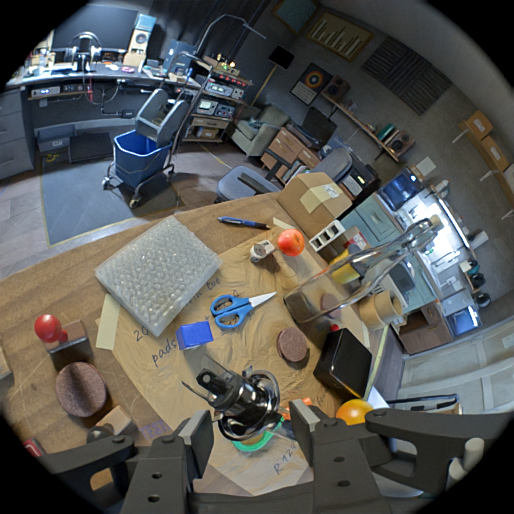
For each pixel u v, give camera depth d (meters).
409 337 1.902
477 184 1.202
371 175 1.687
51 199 0.870
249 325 0.312
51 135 1.013
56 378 0.122
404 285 0.496
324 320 0.407
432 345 1.704
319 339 0.371
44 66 0.437
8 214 0.627
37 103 0.711
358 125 1.839
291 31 1.557
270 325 0.332
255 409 0.074
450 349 1.498
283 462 0.198
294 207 0.534
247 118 2.258
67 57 0.457
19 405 0.077
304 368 0.316
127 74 0.842
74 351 0.158
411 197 1.512
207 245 0.355
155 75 0.996
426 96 1.185
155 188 1.420
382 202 1.574
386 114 1.582
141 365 0.198
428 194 1.624
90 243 0.235
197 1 0.808
